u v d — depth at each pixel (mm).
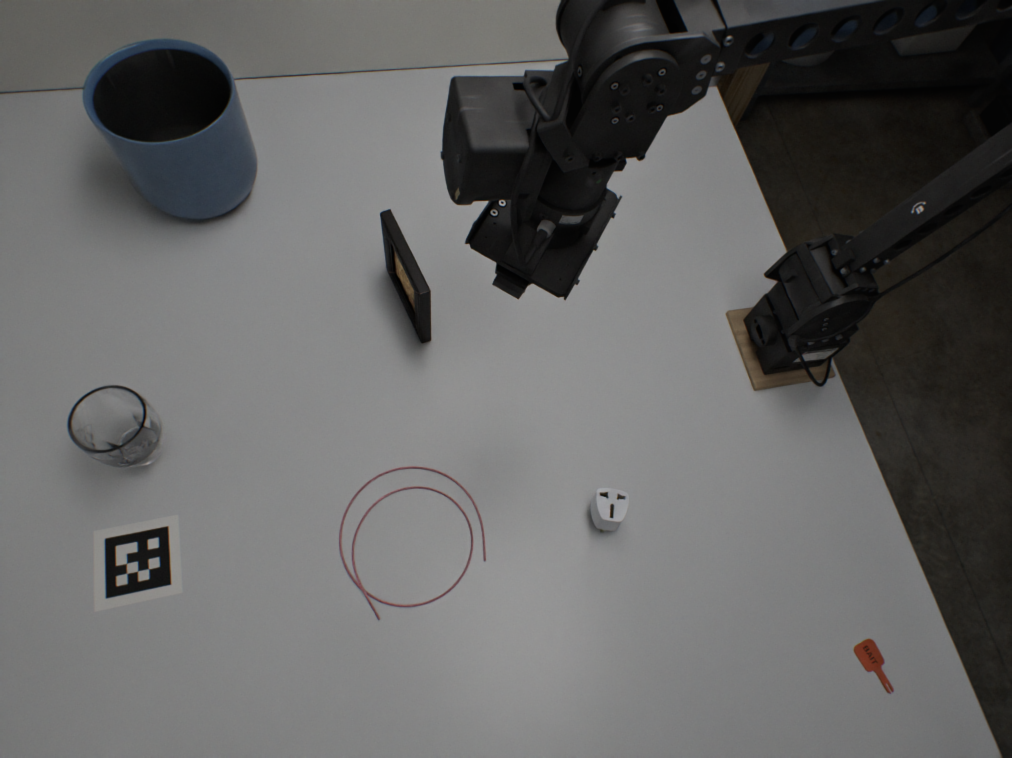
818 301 737
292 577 732
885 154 2207
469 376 850
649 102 388
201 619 705
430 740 686
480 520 777
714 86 1104
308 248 896
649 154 1032
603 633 747
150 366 806
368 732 682
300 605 722
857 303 733
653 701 726
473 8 972
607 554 782
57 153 907
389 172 960
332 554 746
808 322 750
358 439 801
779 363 862
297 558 740
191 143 752
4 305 814
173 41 798
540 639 737
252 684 687
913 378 1876
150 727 662
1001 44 2396
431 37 1001
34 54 896
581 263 531
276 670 694
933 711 756
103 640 687
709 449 850
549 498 800
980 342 1952
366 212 929
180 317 835
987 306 2008
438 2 952
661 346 901
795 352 837
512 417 835
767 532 816
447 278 903
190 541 734
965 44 2273
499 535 776
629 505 809
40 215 868
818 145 2186
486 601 746
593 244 533
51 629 685
